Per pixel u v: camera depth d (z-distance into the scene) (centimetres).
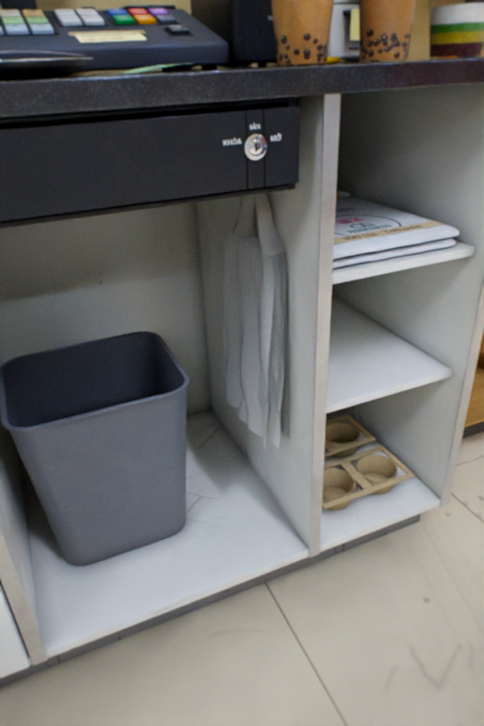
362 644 95.6
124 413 85.4
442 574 107.8
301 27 63.4
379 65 62.9
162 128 57.2
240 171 62.6
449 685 88.9
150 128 56.7
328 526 105.7
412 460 117.3
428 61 65.2
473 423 134.4
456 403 100.3
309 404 86.7
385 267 82.2
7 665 80.9
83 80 51.8
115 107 53.9
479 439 144.8
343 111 111.8
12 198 54.4
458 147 86.2
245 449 123.5
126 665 94.0
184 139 58.6
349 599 103.7
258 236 90.2
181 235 119.2
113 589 95.0
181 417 91.4
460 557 111.2
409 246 85.0
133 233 114.8
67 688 90.9
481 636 96.1
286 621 100.4
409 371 99.1
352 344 109.3
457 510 122.7
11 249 106.6
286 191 77.7
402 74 64.6
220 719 85.7
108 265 115.7
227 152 61.0
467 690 88.0
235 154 61.5
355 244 81.6
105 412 83.2
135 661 94.6
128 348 107.4
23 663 82.0
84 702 88.8
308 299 79.0
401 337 111.1
